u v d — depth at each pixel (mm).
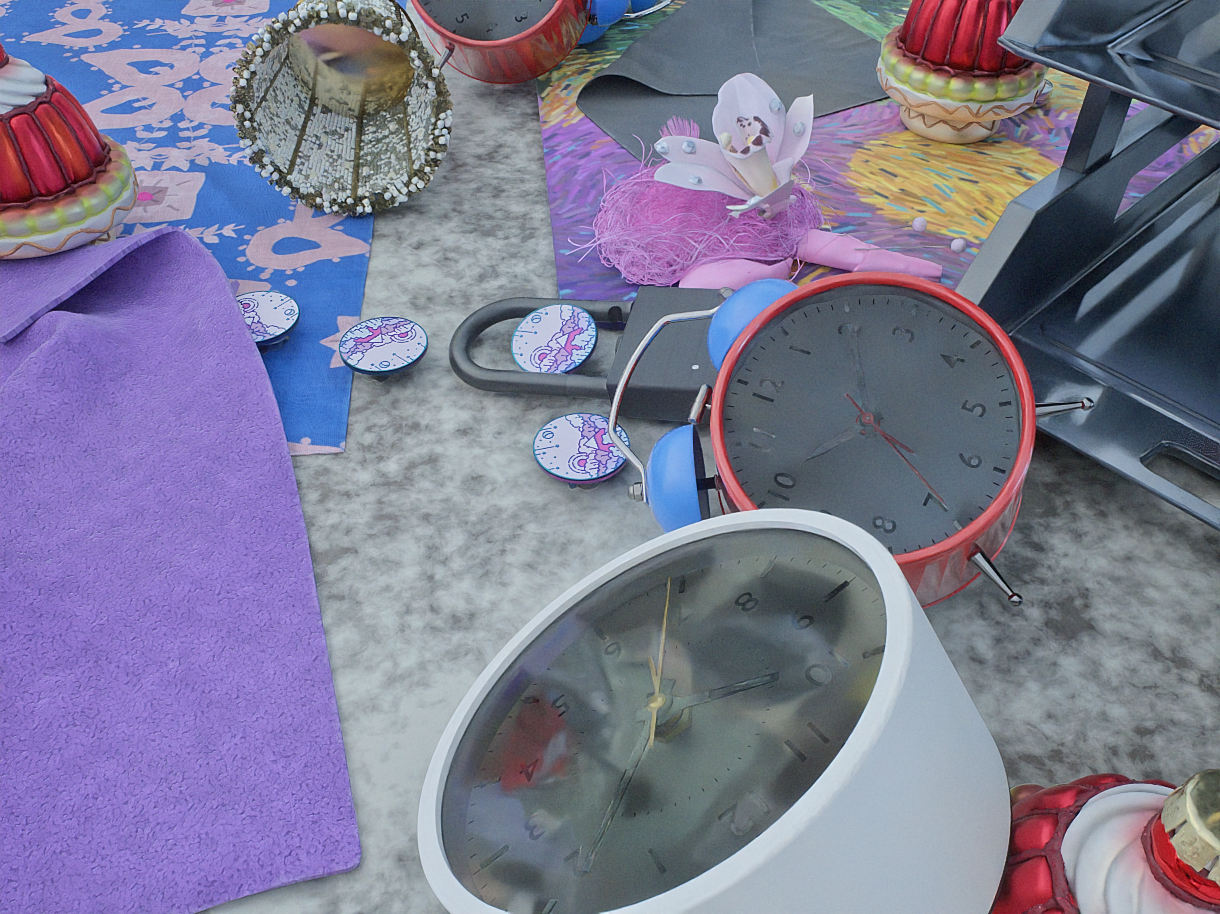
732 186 434
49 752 284
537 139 528
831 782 174
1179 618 322
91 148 421
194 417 375
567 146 514
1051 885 194
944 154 510
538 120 542
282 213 478
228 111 545
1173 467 368
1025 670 309
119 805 273
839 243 435
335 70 519
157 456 362
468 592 328
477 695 251
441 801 229
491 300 434
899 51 501
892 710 181
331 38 511
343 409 385
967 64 482
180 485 352
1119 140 399
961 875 191
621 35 604
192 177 499
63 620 313
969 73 484
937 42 483
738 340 303
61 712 292
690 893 171
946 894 188
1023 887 197
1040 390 371
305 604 321
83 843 266
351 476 363
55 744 285
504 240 465
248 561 331
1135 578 333
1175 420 375
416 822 275
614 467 352
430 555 338
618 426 366
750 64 573
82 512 344
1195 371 393
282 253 455
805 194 458
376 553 339
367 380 398
